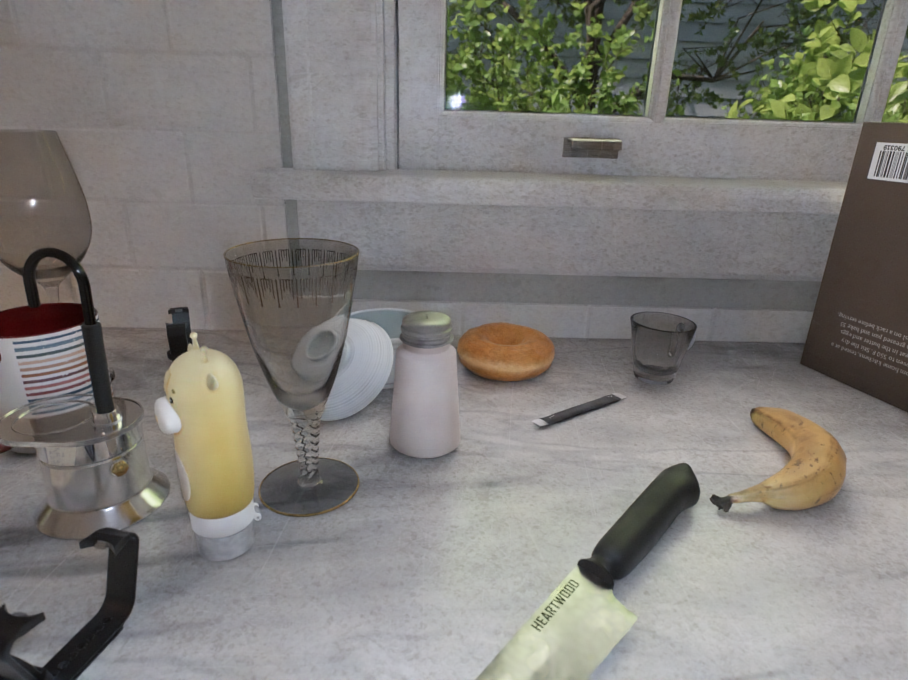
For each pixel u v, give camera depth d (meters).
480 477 0.434
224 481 0.319
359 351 0.503
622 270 0.680
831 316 0.616
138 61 0.598
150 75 0.603
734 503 0.413
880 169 0.554
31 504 0.390
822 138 0.670
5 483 0.410
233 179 0.642
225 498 0.324
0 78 0.603
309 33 0.583
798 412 0.547
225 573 0.337
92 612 0.309
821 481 0.396
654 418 0.528
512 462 0.454
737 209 0.613
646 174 0.682
